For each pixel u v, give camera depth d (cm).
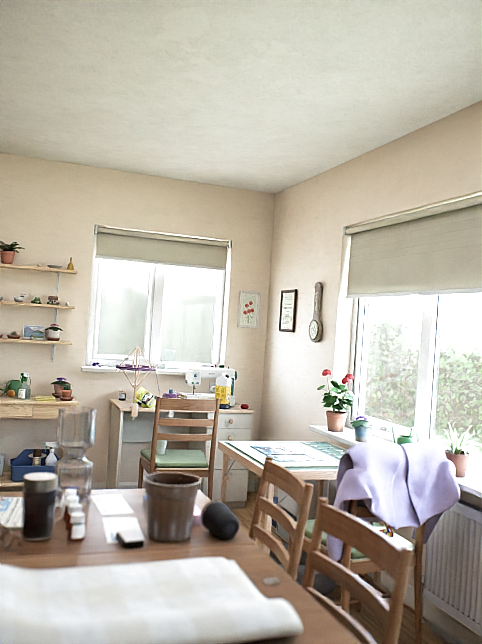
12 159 449.5
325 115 325.4
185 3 221.3
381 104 304.8
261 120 340.0
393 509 249.2
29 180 453.7
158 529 170.1
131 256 484.4
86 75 293.3
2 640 103.6
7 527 171.3
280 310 489.0
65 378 464.7
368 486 235.9
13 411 417.1
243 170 450.6
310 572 169.9
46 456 440.1
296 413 454.9
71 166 463.7
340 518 163.9
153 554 160.5
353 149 381.7
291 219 486.1
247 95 304.8
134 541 164.4
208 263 505.9
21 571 138.2
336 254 413.7
